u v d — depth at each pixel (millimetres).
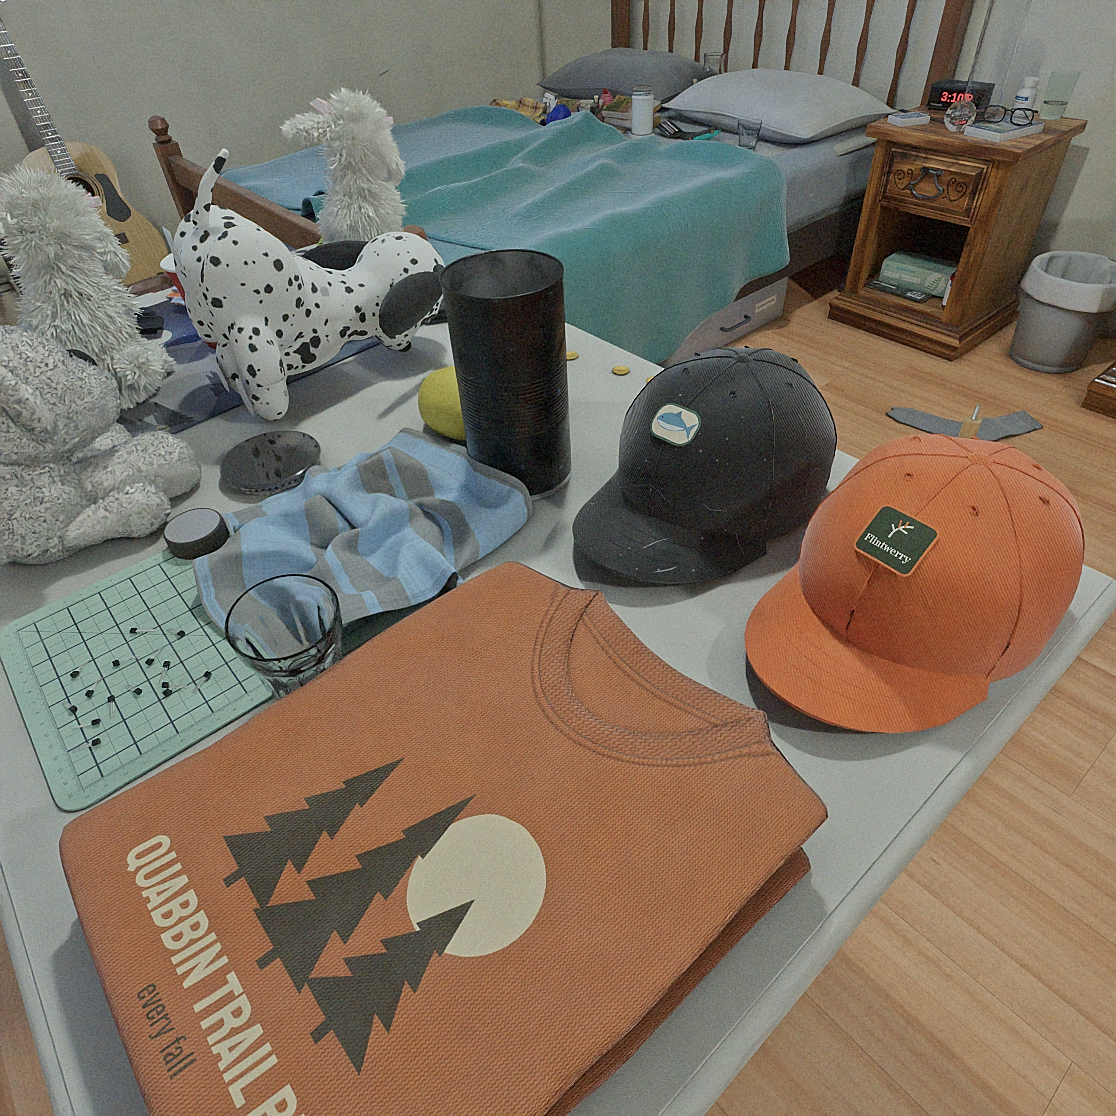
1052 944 1070
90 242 771
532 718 446
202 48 2751
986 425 2019
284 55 2936
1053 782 1255
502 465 671
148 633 591
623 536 610
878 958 1067
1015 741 1316
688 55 3056
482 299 564
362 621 590
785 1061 980
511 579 537
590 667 485
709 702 458
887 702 487
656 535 609
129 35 2596
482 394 626
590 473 726
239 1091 312
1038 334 2179
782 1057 984
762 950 400
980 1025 1000
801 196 2265
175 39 2685
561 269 600
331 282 798
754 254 2197
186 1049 324
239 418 834
